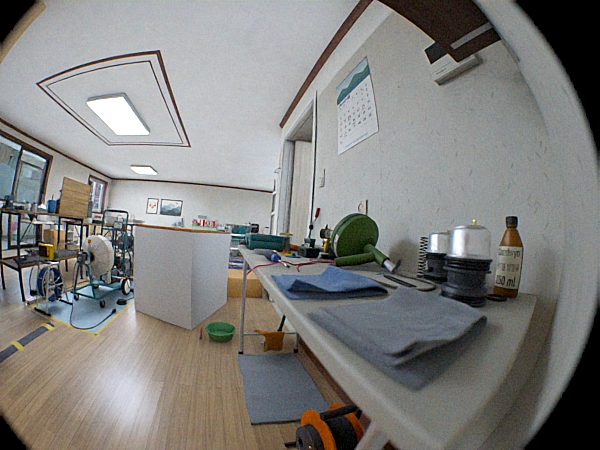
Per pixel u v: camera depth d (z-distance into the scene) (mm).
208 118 2414
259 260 608
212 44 1138
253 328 1566
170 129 2669
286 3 743
